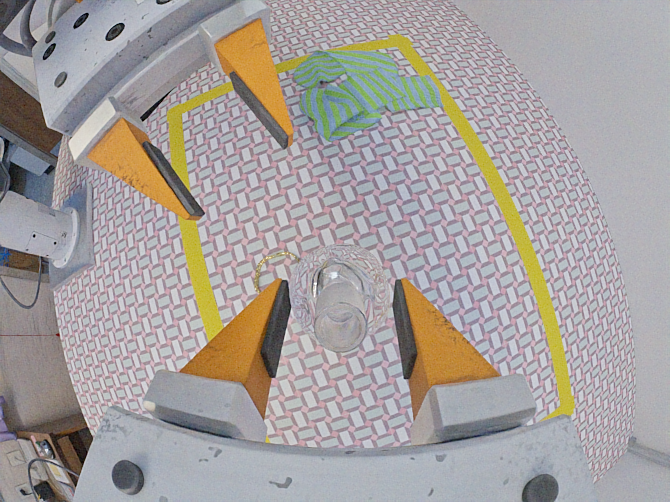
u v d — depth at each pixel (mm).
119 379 335
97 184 396
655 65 115
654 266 252
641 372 285
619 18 123
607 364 315
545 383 320
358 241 362
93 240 376
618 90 215
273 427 324
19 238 224
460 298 347
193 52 75
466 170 375
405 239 361
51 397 778
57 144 1160
